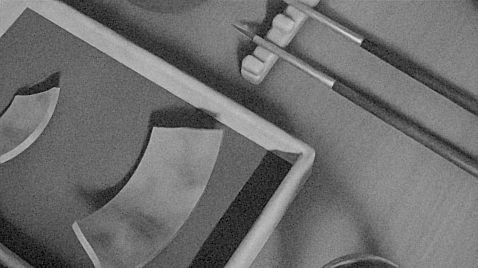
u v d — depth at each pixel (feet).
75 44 1.220
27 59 1.212
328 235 1.106
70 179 1.124
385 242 1.099
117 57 1.203
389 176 1.141
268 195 1.104
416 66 1.216
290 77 1.215
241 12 1.269
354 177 1.142
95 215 1.061
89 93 1.183
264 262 1.093
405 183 1.135
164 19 1.268
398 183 1.135
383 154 1.155
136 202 1.091
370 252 1.094
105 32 1.155
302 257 1.094
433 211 1.116
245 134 1.143
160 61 1.131
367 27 1.249
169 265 1.066
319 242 1.103
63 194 1.115
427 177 1.138
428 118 1.178
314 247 1.100
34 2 1.219
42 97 1.156
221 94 1.108
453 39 1.234
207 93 1.106
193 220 1.092
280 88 1.208
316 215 1.119
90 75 1.196
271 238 1.107
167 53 1.241
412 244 1.096
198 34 1.254
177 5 1.242
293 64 1.180
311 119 1.184
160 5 1.239
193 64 1.231
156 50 1.244
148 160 1.116
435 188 1.130
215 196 1.106
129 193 1.098
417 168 1.144
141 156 1.136
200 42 1.248
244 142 1.140
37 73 1.201
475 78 1.204
